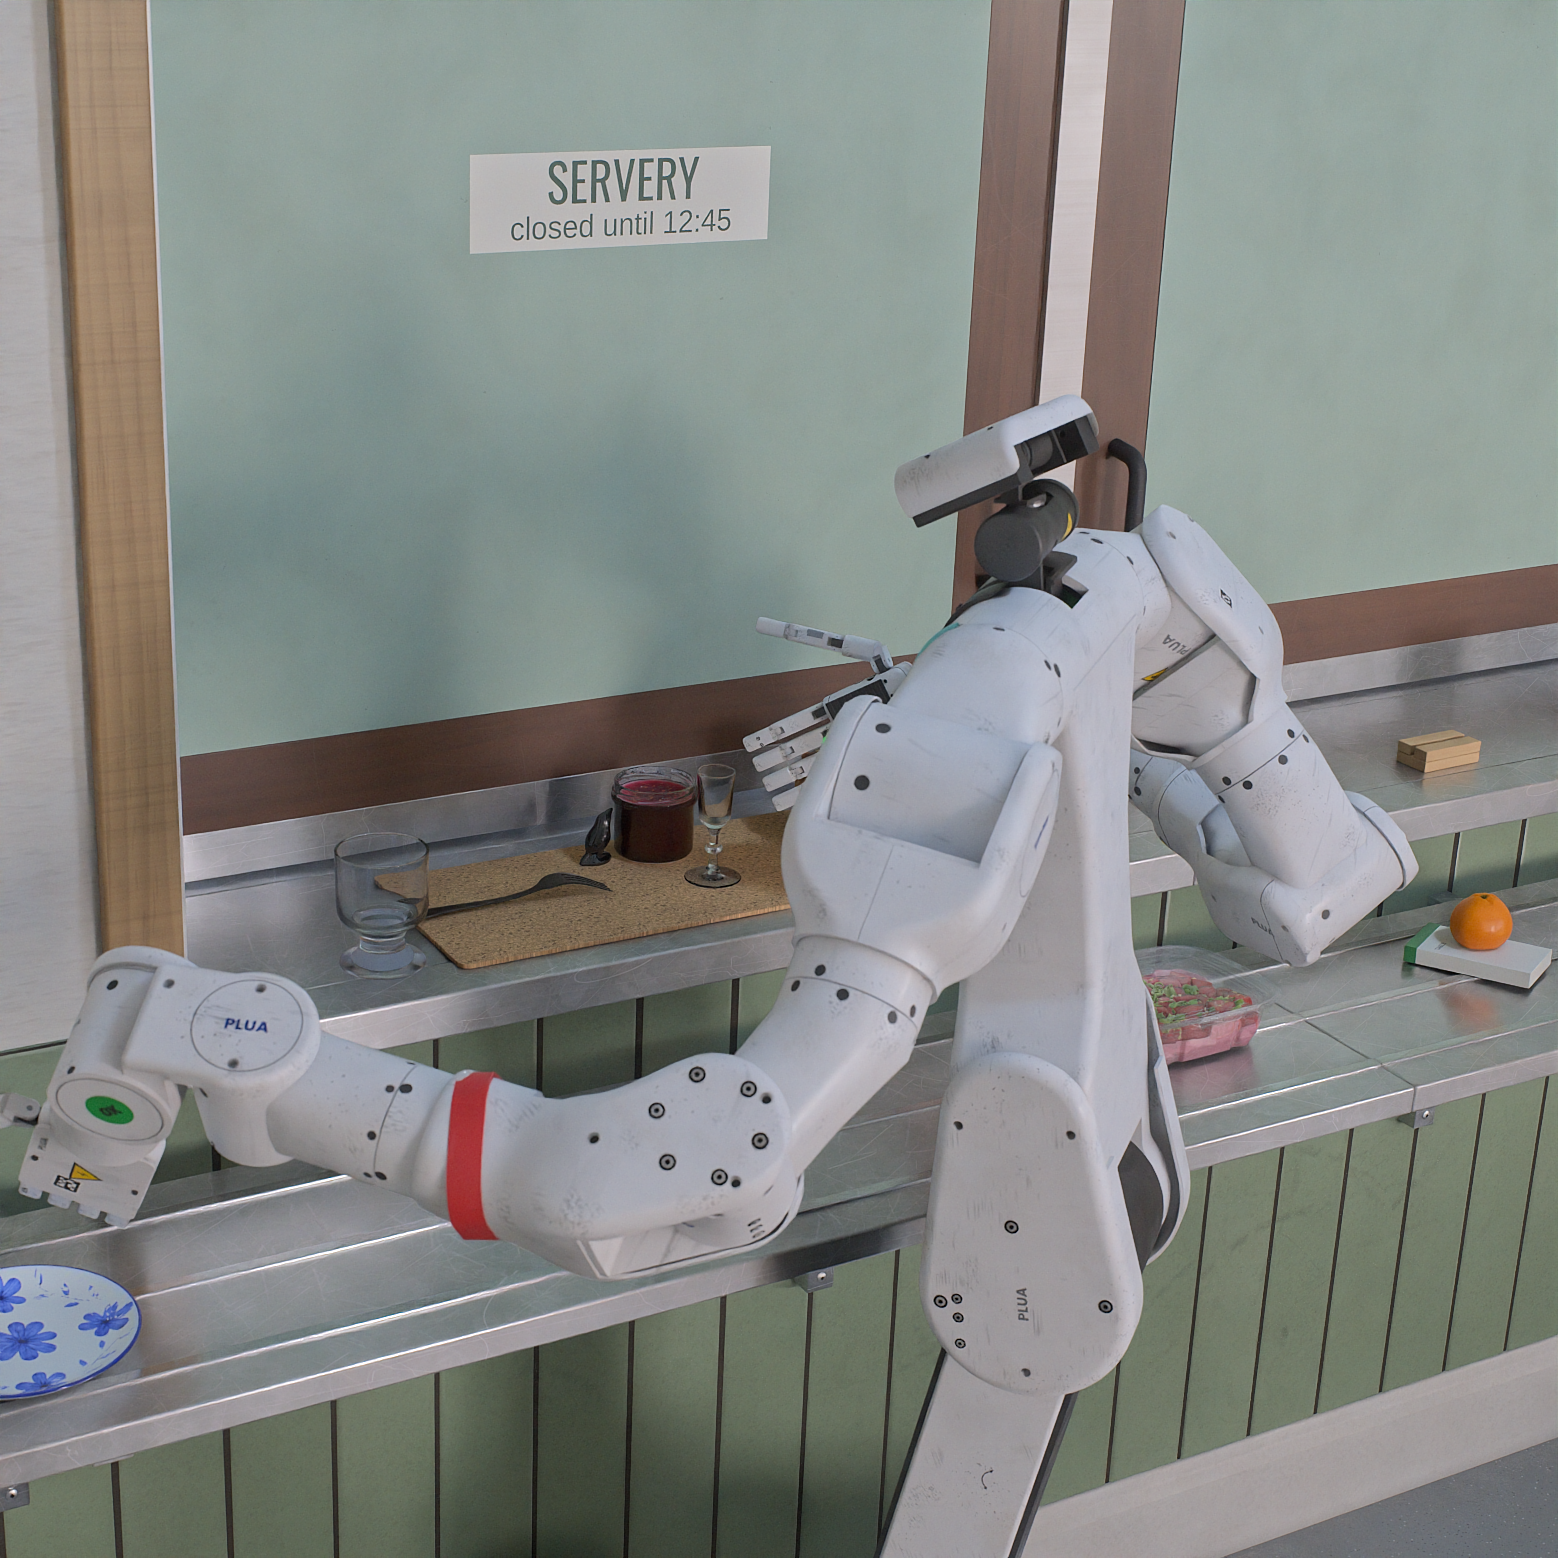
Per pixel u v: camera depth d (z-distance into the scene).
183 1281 1.970
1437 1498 3.137
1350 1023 2.480
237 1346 1.892
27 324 1.919
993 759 1.618
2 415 1.931
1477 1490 3.155
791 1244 2.062
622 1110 1.511
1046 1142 1.838
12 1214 2.134
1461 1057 2.422
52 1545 2.252
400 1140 1.544
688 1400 2.558
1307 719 2.971
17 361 1.924
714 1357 2.557
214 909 2.354
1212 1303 2.891
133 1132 1.602
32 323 1.921
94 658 2.008
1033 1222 1.861
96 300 1.921
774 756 2.401
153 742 2.053
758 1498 2.645
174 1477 2.292
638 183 2.398
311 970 2.243
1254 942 2.129
